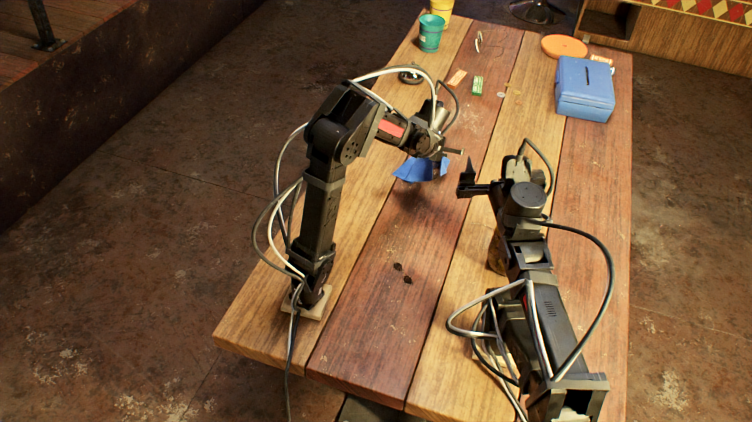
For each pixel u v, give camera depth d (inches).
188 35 123.40
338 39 140.85
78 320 79.14
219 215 95.45
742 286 91.91
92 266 86.03
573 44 81.35
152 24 110.76
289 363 43.08
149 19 109.48
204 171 103.00
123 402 71.16
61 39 91.15
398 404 42.25
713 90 136.18
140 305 81.67
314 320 46.20
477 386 42.95
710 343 83.49
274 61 131.50
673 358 81.24
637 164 113.13
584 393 33.15
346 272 49.97
